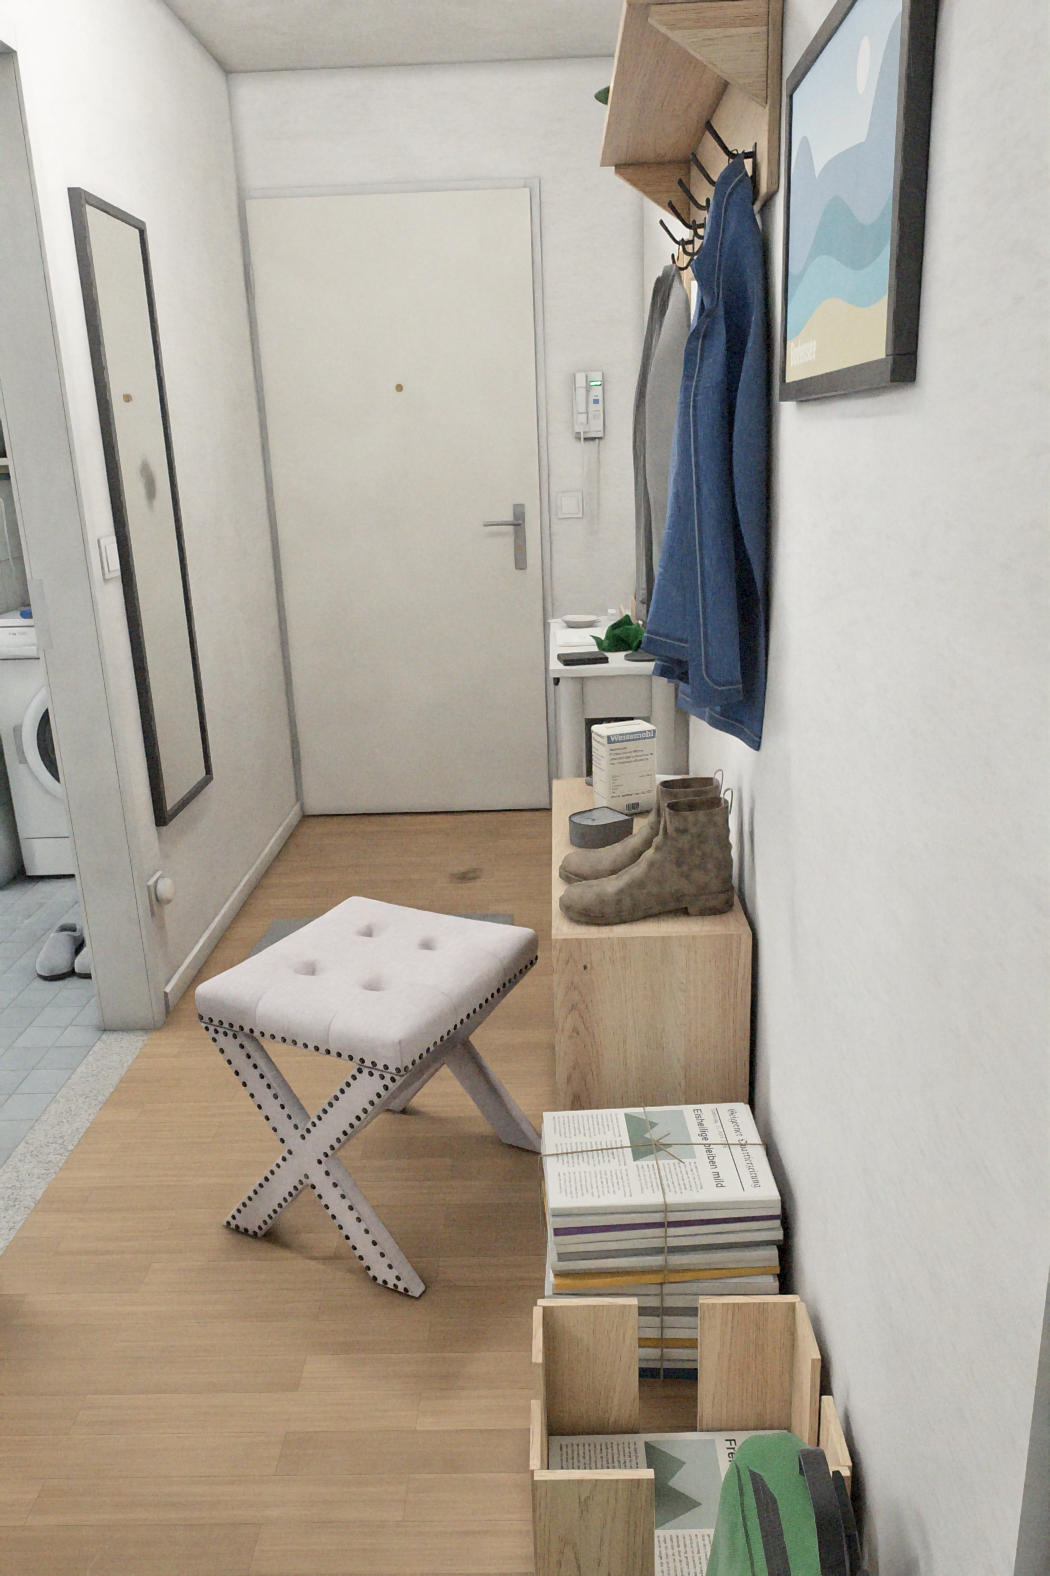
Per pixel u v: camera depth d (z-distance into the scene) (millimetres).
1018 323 745
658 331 2299
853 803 1205
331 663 4073
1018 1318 792
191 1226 2017
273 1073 1872
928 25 882
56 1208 2078
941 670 914
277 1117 1871
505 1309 1797
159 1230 2009
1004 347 769
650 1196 1577
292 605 4014
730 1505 1055
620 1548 1253
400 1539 1425
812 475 1354
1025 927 761
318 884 3582
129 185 2702
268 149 3621
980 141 801
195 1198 2092
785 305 1383
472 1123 2293
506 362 3769
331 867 3723
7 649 3455
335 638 4046
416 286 3705
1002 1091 810
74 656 2453
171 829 2866
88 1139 2285
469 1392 1642
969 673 852
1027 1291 775
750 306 1593
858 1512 1270
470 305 3719
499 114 3582
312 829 4103
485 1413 1606
